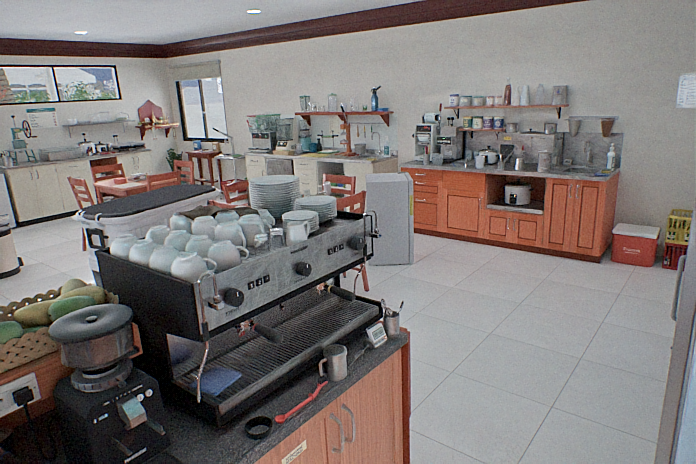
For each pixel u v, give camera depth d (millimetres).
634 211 4824
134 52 8577
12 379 1121
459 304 3946
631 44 4502
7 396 1109
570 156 5066
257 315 1412
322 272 1545
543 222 4843
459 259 4957
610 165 4641
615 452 2315
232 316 1279
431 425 2559
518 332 3463
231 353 1495
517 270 4597
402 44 5955
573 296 3993
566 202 4659
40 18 5557
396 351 1786
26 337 1147
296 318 1709
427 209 5653
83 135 8108
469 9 5331
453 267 4748
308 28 6767
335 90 6766
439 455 2349
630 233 4514
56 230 6832
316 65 6867
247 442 1263
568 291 4091
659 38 4361
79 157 7611
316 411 1415
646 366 2987
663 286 4100
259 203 1798
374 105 6246
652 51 4416
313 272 1511
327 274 1571
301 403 1392
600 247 4591
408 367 1827
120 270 1377
